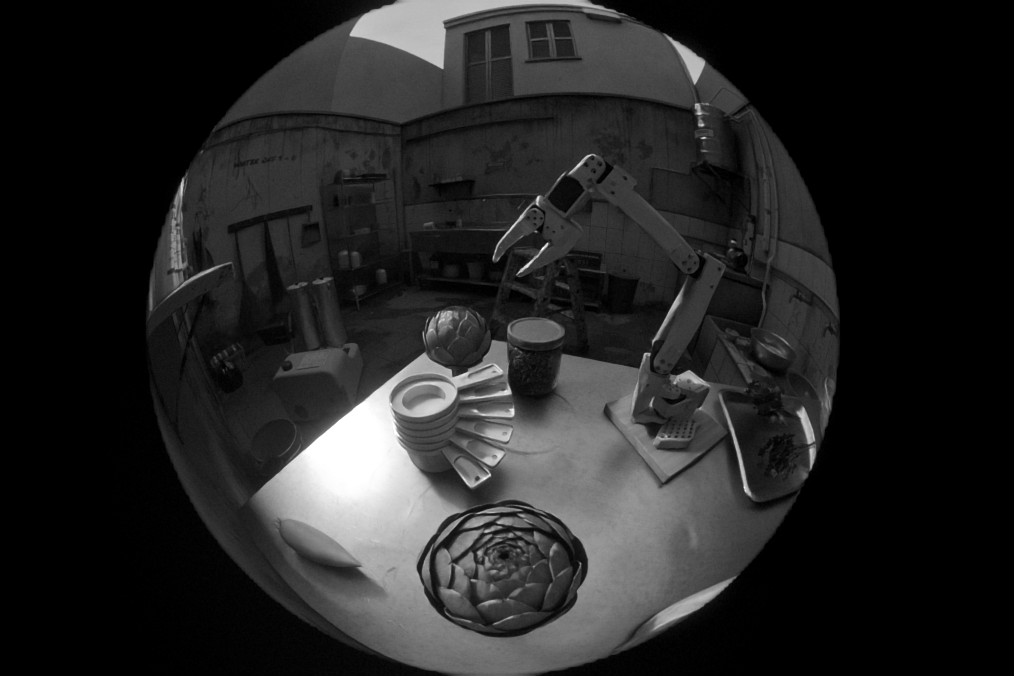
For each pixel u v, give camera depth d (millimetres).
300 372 1135
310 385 1173
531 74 3081
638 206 206
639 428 318
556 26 2235
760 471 198
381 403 405
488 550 107
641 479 260
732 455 249
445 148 3032
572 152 2473
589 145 2352
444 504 251
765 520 115
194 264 1110
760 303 1351
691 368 1697
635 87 2504
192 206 880
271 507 194
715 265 187
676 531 181
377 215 3291
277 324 1474
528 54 2851
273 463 683
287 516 193
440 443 259
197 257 1166
